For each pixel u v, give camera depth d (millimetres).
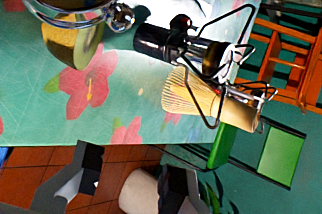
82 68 217
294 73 2017
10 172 1269
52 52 207
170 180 148
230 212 2077
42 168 1410
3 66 209
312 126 1993
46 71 240
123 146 1932
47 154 1415
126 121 351
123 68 321
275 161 1979
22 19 212
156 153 2339
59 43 199
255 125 362
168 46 296
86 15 163
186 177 152
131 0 305
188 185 148
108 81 306
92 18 176
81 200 1711
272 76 2207
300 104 1608
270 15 2077
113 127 332
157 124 415
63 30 196
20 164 1301
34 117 241
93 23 185
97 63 286
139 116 371
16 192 1320
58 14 161
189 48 294
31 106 236
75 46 195
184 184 148
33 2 161
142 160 2182
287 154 1963
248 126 347
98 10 161
